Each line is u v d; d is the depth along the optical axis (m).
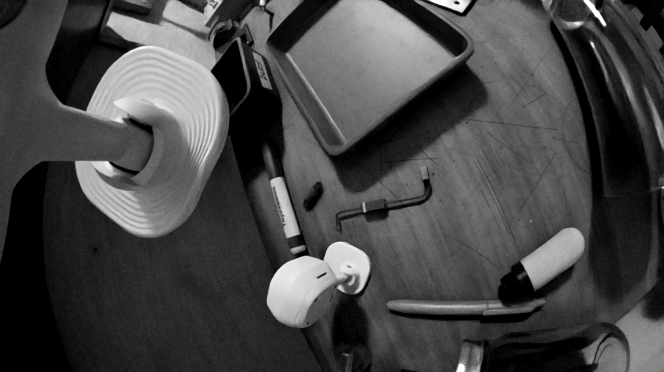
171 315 0.140
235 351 0.166
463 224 0.145
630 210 0.055
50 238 0.072
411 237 0.167
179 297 0.156
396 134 0.174
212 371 0.136
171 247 0.175
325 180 0.212
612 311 0.052
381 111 0.176
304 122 0.227
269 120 0.259
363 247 0.190
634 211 0.052
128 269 0.129
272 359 0.189
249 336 0.188
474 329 0.132
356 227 0.194
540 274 0.090
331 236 0.209
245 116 0.229
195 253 0.193
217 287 0.193
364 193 0.190
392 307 0.163
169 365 0.110
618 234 0.063
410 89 0.162
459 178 0.147
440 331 0.148
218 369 0.141
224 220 0.243
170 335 0.129
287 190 0.234
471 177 0.142
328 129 0.194
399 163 0.173
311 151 0.222
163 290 0.147
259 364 0.174
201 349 0.143
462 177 0.145
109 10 0.133
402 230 0.171
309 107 0.195
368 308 0.186
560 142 0.099
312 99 0.210
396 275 0.173
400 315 0.169
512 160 0.123
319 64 0.212
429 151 0.159
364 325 0.188
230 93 0.286
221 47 0.284
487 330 0.125
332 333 0.208
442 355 0.144
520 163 0.120
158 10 0.277
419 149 0.164
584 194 0.087
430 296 0.156
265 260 0.261
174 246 0.178
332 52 0.203
